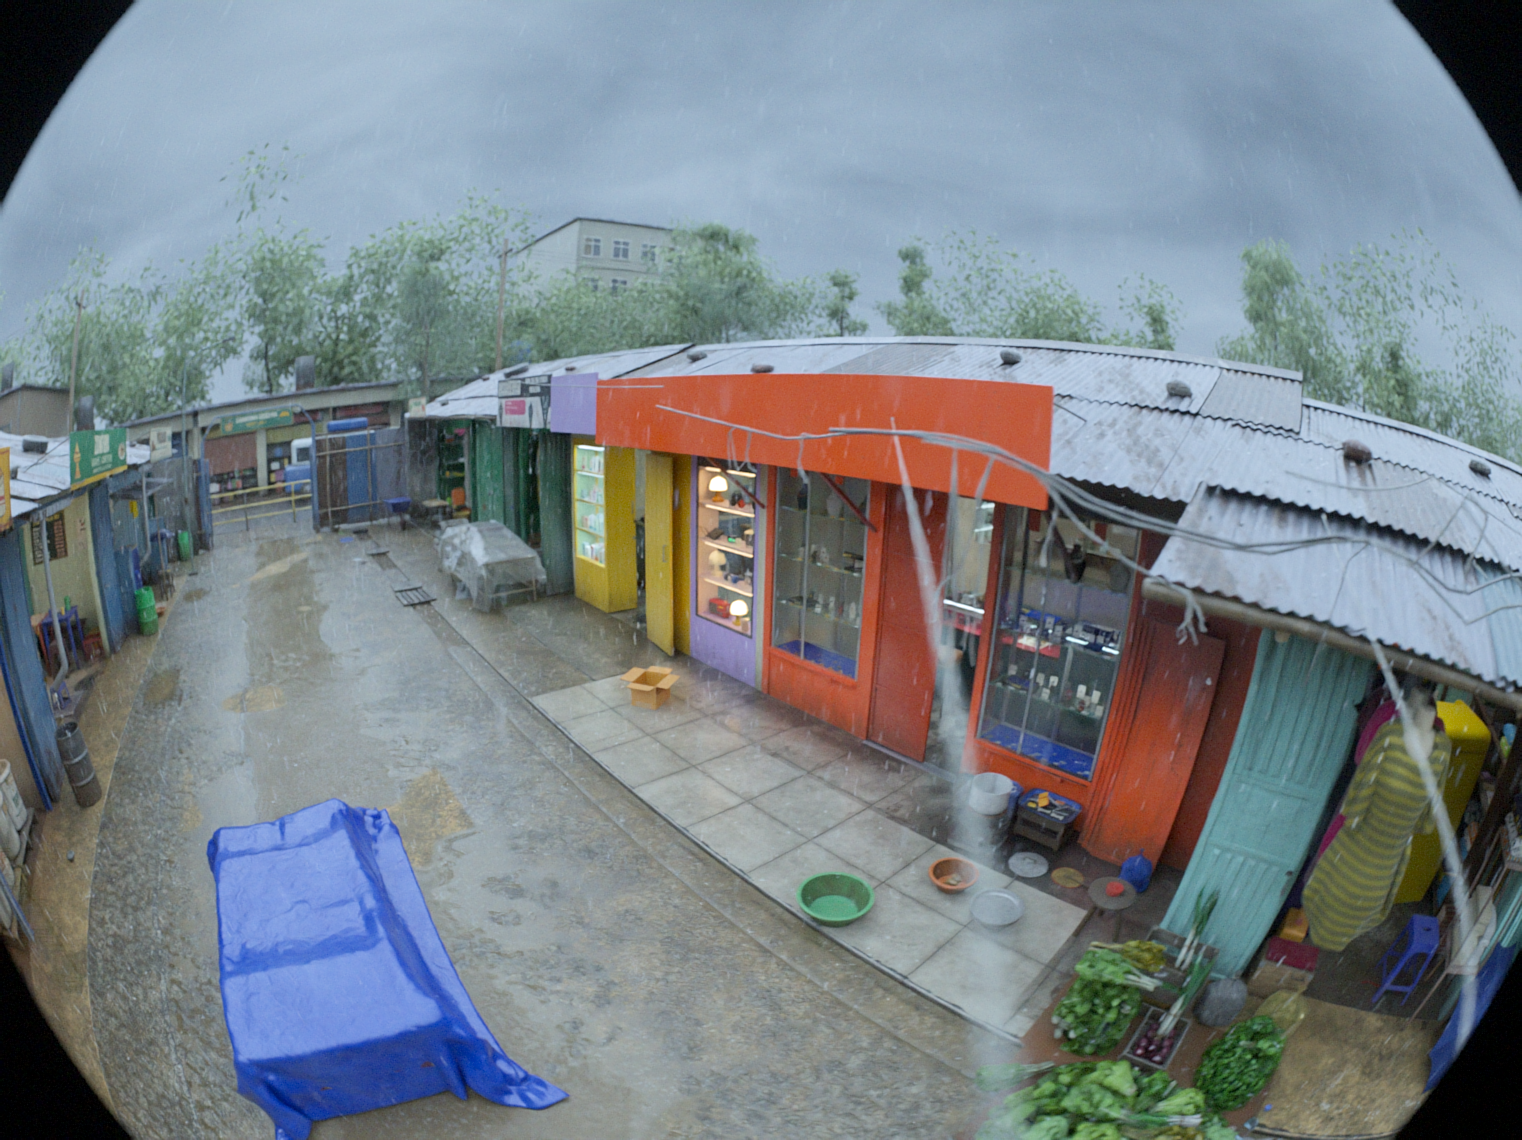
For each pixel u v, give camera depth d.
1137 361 4.603
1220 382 3.854
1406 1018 1.113
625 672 6.505
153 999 1.392
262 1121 1.154
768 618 5.982
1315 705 1.980
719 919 3.278
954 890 3.391
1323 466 2.347
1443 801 1.915
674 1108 2.008
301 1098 1.329
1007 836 3.949
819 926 3.217
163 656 5.460
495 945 2.859
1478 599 1.138
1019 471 3.250
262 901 2.198
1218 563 1.948
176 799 3.166
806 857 3.831
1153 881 3.256
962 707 5.893
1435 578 1.013
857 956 3.012
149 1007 1.317
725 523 9.705
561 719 5.453
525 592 9.003
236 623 6.910
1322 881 1.492
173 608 7.141
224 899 2.073
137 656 5.254
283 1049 1.343
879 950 3.015
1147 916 2.959
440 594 8.736
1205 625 3.047
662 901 3.397
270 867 2.461
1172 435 3.241
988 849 3.770
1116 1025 2.072
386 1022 1.706
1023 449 3.211
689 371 7.636
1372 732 1.498
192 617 6.886
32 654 2.385
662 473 6.630
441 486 14.513
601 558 8.346
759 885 3.560
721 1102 2.058
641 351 10.051
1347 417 3.252
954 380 3.448
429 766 4.512
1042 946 2.902
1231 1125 1.295
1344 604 1.497
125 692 4.350
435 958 2.651
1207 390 3.740
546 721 5.433
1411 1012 1.119
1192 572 1.945
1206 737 3.185
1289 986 1.887
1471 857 1.449
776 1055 2.344
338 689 5.547
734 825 4.149
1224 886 2.305
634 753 4.997
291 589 8.583
